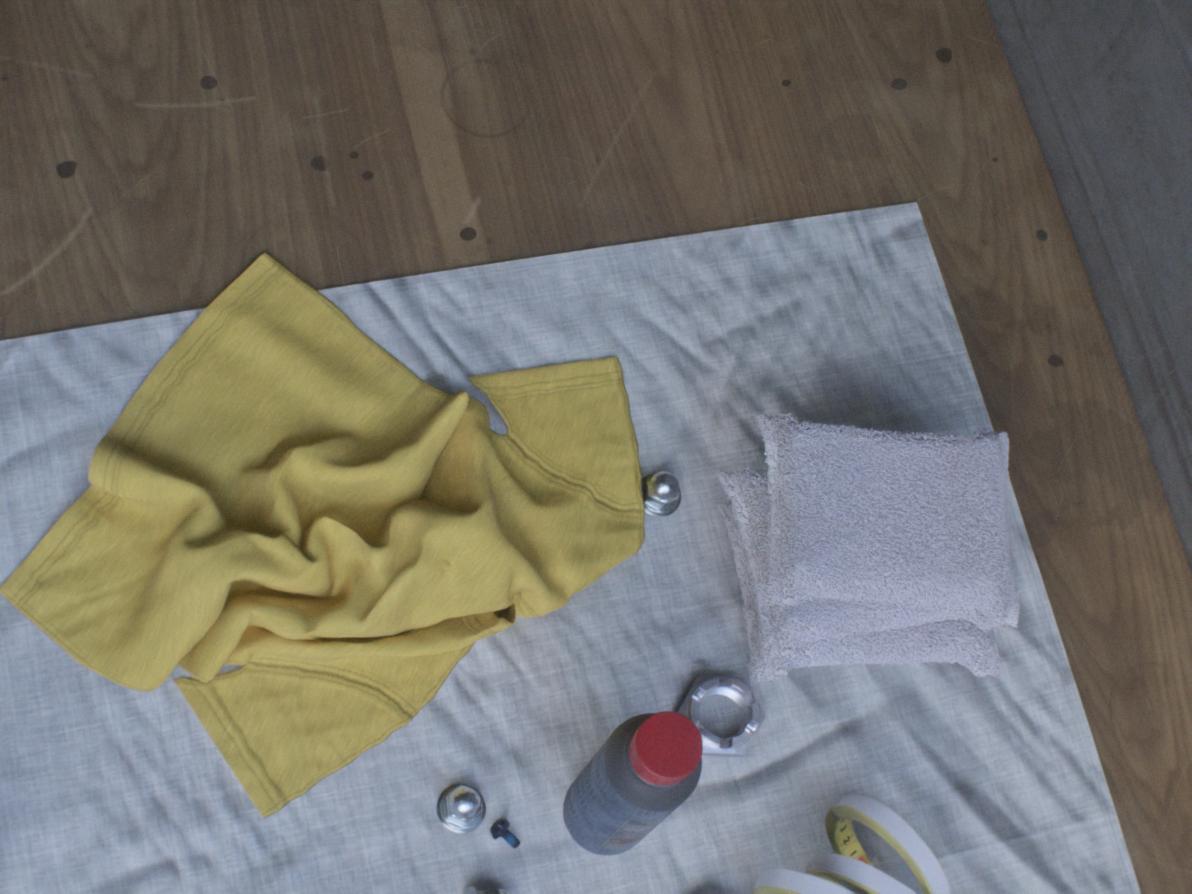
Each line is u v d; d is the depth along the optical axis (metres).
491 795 1.087
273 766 1.069
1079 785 1.151
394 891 1.058
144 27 1.224
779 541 1.057
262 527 1.099
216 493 1.118
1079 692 1.175
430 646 1.086
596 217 1.232
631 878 1.084
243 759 1.067
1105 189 1.237
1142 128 1.180
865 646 1.100
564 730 1.108
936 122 1.305
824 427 1.079
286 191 1.200
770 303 1.230
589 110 1.260
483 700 1.106
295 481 1.110
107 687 1.070
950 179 1.291
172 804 1.054
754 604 1.135
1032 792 1.144
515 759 1.097
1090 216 1.262
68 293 1.151
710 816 1.105
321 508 1.120
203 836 1.050
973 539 1.065
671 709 1.124
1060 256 1.285
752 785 1.116
